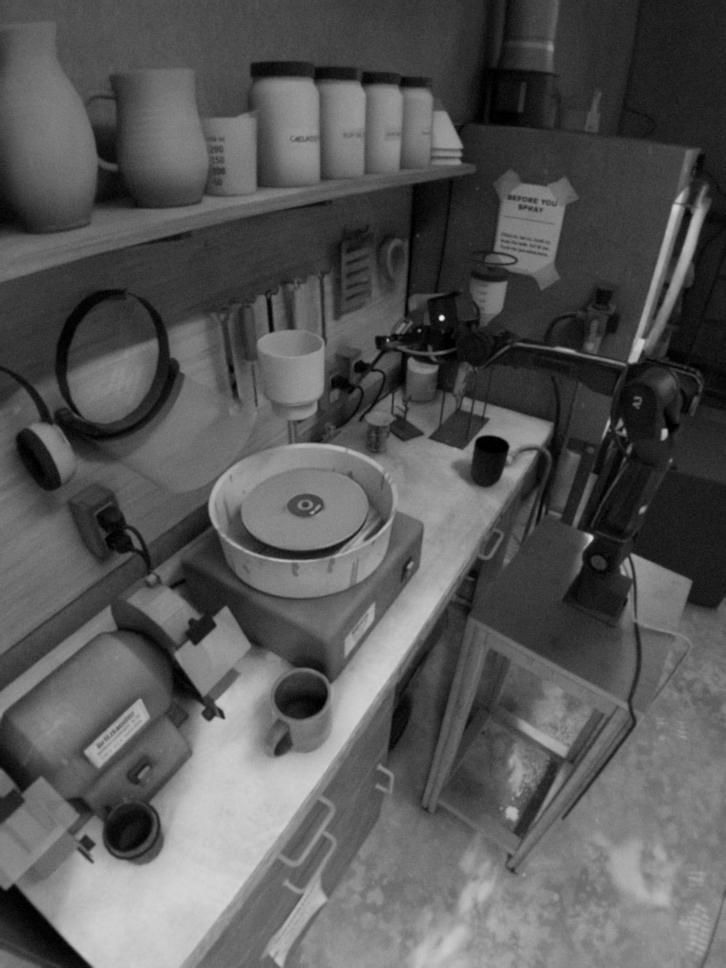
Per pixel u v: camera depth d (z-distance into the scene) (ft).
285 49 2.702
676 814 4.560
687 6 8.980
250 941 2.451
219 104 2.500
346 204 3.622
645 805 4.650
